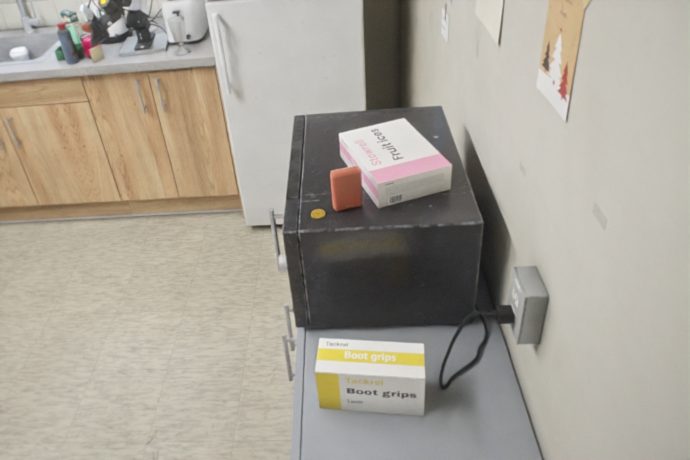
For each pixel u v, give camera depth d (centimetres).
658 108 56.9
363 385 105.7
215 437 198.8
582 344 79.7
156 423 205.6
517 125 104.3
